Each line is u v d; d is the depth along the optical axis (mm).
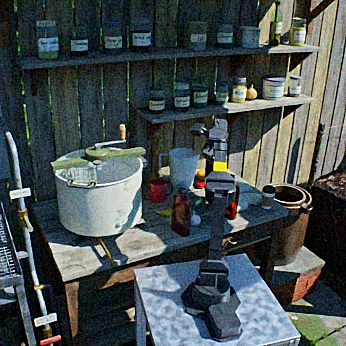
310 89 2606
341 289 2622
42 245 1997
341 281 2646
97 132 2009
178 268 1626
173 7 1938
